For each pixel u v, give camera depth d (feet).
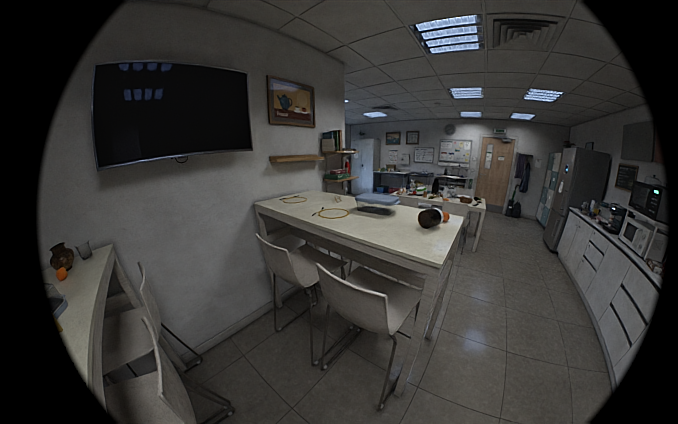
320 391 3.374
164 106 2.366
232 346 4.234
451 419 2.593
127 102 1.829
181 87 2.491
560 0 1.312
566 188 7.319
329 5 3.042
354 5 3.064
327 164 6.654
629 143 3.665
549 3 1.555
